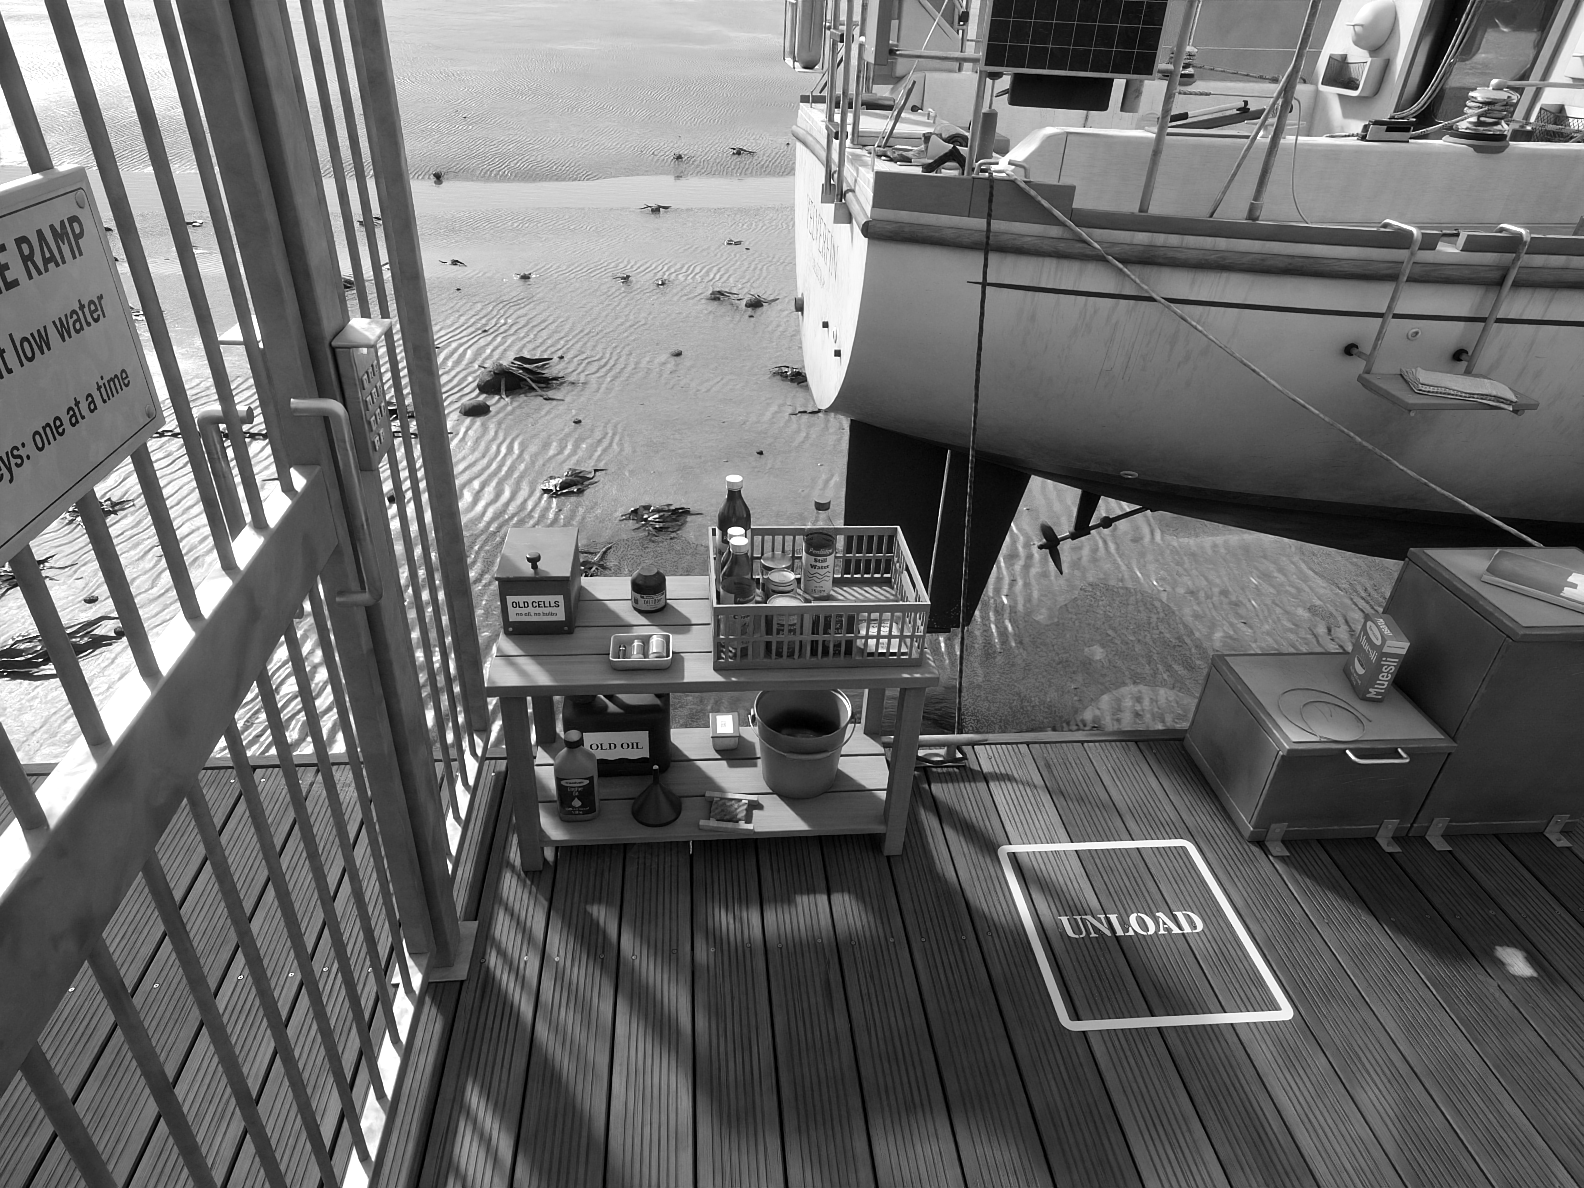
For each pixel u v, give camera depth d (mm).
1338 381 2745
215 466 1216
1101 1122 1749
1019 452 3321
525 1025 1850
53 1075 781
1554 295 2567
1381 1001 1992
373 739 1571
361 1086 1741
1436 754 2247
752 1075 1788
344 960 1433
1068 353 2786
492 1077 1763
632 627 2059
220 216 1078
